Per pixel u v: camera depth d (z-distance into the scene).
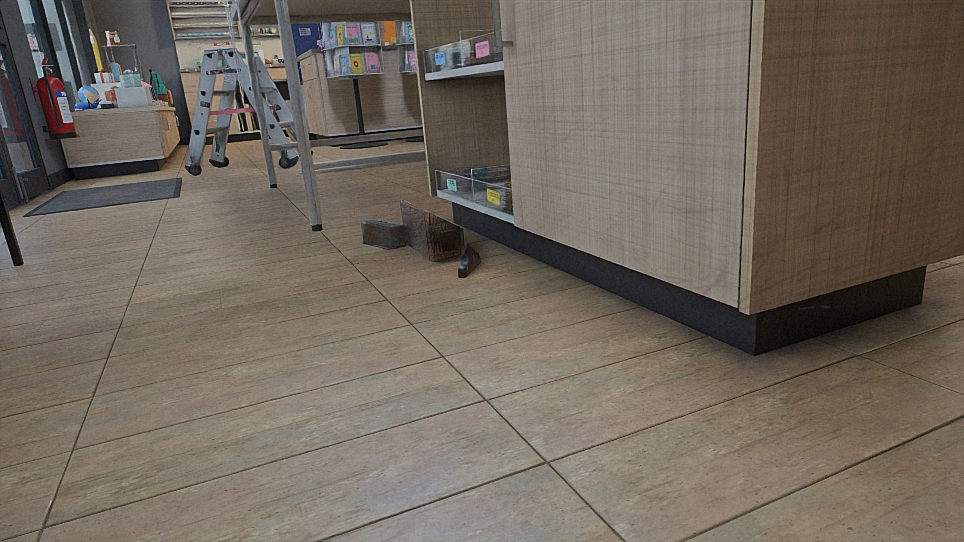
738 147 0.779
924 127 0.876
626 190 1.010
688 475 0.645
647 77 0.912
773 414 0.746
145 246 1.986
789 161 0.781
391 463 0.708
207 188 3.346
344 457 0.727
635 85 0.940
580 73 1.068
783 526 0.564
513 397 0.836
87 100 4.464
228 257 1.752
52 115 3.955
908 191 0.895
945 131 0.898
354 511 0.630
